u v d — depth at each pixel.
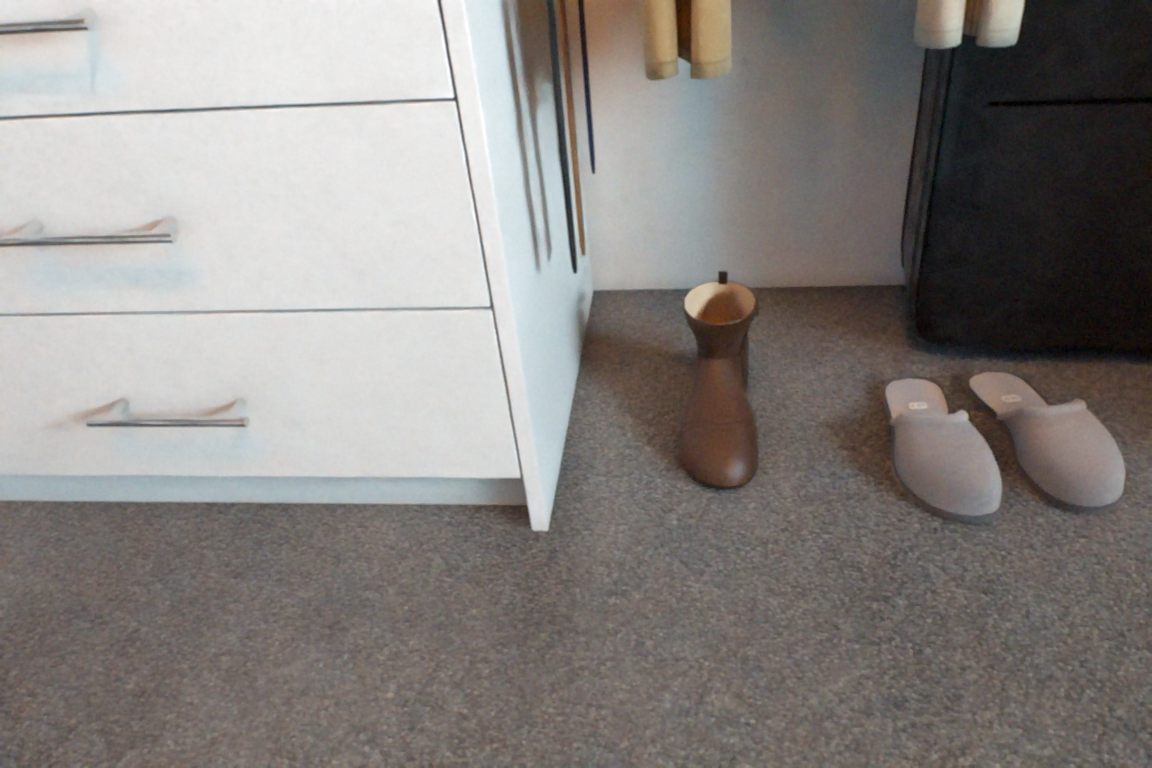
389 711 0.938
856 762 0.857
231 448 1.094
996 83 1.092
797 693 0.921
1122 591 0.996
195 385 1.040
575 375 1.379
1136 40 1.044
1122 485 1.094
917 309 1.302
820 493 1.152
